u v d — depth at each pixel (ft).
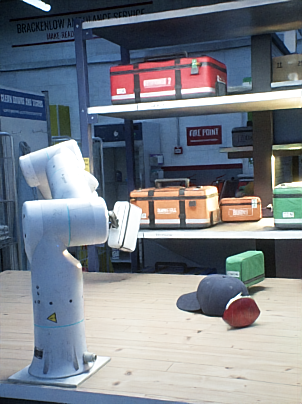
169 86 8.777
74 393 4.496
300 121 10.241
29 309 7.031
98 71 23.764
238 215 9.612
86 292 7.779
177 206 8.949
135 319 6.350
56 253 4.654
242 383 4.475
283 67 10.431
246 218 9.607
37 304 4.724
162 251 11.058
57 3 24.061
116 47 23.413
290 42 13.890
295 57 10.354
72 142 5.882
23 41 24.716
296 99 8.371
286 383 4.453
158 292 7.579
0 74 25.244
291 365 4.818
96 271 9.317
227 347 5.305
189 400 4.205
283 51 12.322
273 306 6.662
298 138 10.278
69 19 23.942
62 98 24.407
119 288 7.923
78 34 8.995
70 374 4.685
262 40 10.093
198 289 6.552
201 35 9.787
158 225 9.073
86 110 9.077
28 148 14.513
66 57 24.166
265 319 6.152
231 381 4.520
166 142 23.104
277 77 10.478
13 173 13.633
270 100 8.290
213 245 10.717
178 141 22.863
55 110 23.473
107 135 21.840
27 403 4.693
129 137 10.810
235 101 8.304
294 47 13.871
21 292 7.989
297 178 14.168
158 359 5.065
